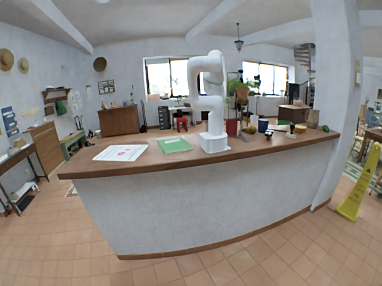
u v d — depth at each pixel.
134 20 2.623
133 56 4.032
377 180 1.099
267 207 1.079
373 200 1.094
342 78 0.848
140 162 0.689
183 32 3.883
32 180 1.688
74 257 0.856
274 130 1.066
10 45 0.945
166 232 0.925
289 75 5.771
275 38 3.343
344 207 1.122
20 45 1.186
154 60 4.515
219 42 4.435
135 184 0.741
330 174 1.118
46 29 1.611
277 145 0.807
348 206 1.077
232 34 4.210
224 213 0.972
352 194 1.053
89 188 0.687
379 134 1.506
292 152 0.924
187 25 3.350
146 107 4.712
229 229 1.066
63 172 0.579
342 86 0.869
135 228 0.856
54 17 1.185
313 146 0.970
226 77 4.934
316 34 0.953
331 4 0.640
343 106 0.902
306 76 5.620
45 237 0.933
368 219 0.895
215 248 1.122
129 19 2.517
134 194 0.761
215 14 2.459
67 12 1.423
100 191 0.709
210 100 0.708
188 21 3.087
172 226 0.912
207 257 1.040
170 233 0.937
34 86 1.847
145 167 0.666
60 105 2.720
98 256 0.944
